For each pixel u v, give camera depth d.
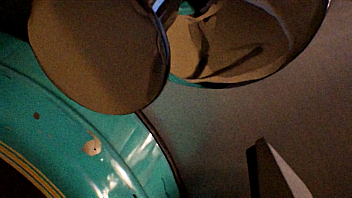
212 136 0.258
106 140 0.241
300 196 0.074
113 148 0.242
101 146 0.239
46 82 0.245
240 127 0.249
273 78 0.230
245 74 0.210
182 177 0.279
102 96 0.154
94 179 0.230
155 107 0.262
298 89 0.228
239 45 0.203
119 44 0.142
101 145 0.239
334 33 0.210
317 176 0.247
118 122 0.254
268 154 0.079
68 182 0.226
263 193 0.073
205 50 0.209
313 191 0.252
